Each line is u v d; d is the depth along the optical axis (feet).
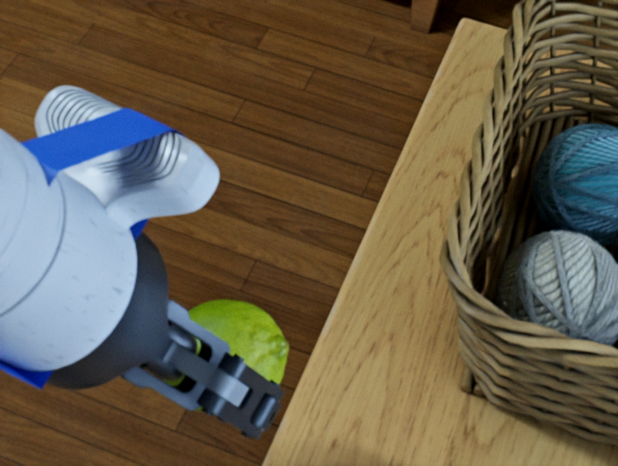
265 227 5.835
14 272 1.457
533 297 2.333
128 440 5.018
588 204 2.529
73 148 1.579
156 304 1.699
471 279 2.424
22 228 1.446
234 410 1.743
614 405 2.210
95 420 5.073
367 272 2.619
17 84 6.406
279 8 6.945
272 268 5.668
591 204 2.527
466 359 2.412
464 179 2.346
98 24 6.766
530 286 2.334
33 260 1.474
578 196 2.535
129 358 1.686
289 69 6.601
